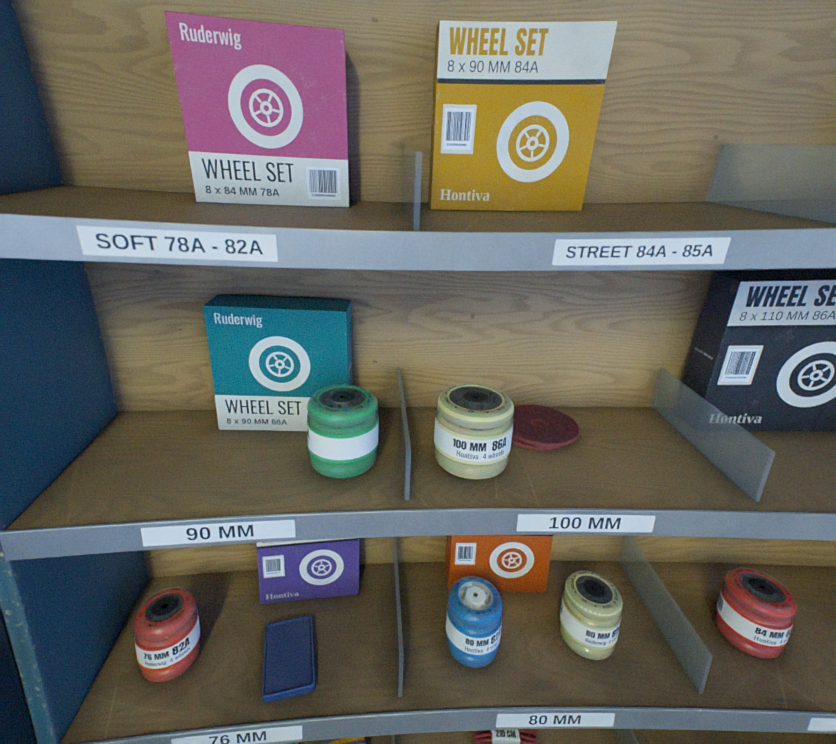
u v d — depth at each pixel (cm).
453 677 78.4
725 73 69.4
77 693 74.4
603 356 83.6
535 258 50.1
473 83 60.4
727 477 70.6
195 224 47.0
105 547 59.5
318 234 47.9
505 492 65.3
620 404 87.3
